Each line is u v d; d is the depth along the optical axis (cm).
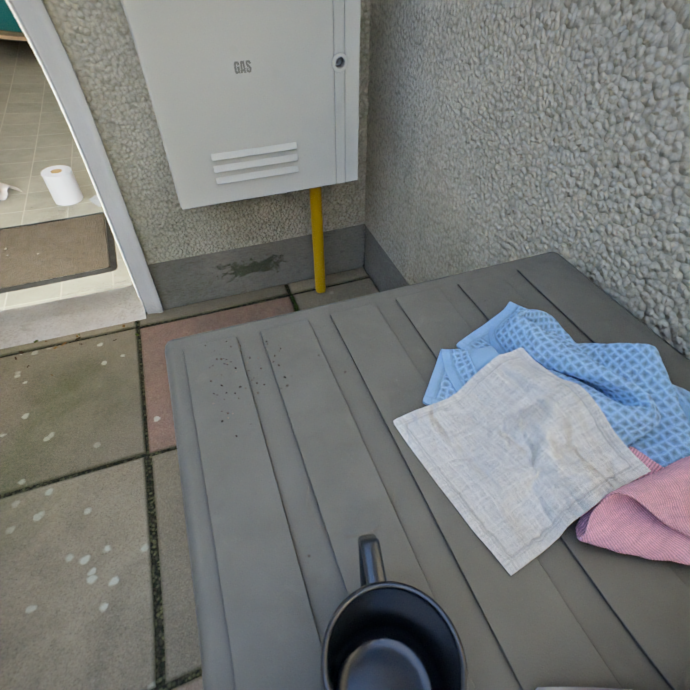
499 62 75.6
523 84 71.8
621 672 33.6
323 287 148.4
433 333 56.4
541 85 68.6
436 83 93.7
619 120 58.5
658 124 54.4
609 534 37.7
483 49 78.5
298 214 141.5
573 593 36.6
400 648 33.3
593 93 61.0
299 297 151.1
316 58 94.5
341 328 57.2
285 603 36.0
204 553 39.0
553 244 73.5
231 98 94.2
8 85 286.7
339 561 38.0
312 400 49.5
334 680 31.9
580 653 33.8
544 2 65.6
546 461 40.6
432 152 101.1
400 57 104.7
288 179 108.8
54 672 82.9
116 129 112.1
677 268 55.8
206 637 34.9
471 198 91.4
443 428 46.5
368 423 47.7
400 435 46.3
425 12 91.9
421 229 114.3
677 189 53.9
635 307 62.3
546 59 66.8
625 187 59.6
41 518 100.9
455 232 99.8
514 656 33.6
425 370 52.6
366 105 127.2
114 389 125.2
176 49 86.4
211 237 137.3
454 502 41.3
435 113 96.5
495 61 76.4
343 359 54.0
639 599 36.2
